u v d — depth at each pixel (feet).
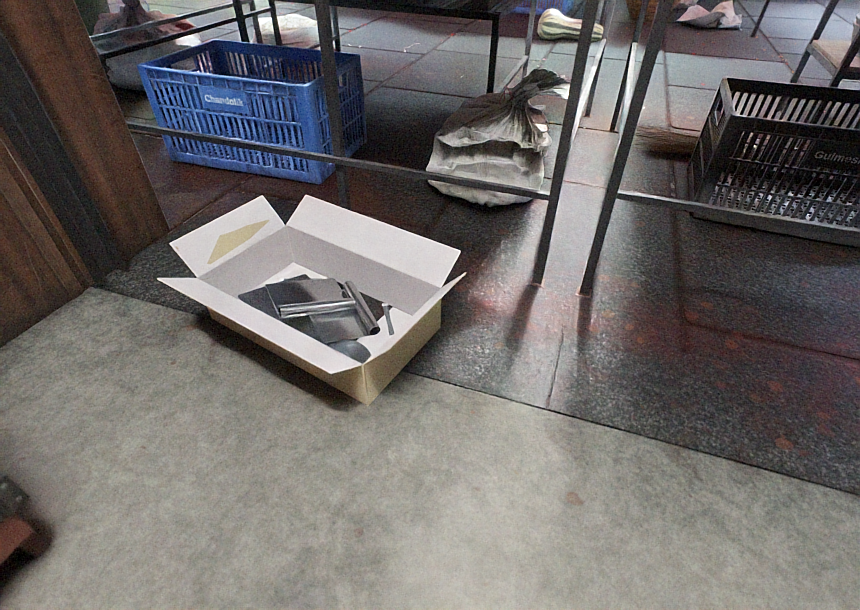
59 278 3.284
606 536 2.243
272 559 2.133
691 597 2.059
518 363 3.038
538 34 9.775
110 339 3.129
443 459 2.527
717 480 2.470
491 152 4.168
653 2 10.848
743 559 2.182
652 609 2.020
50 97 3.001
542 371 2.992
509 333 3.241
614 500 2.376
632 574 2.121
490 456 2.546
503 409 2.778
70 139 3.165
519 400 2.819
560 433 2.663
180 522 2.248
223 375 2.921
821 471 2.517
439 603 2.017
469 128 4.164
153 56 6.538
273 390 2.844
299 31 7.706
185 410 2.722
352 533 2.227
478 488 2.409
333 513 2.296
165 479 2.407
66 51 3.030
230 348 3.091
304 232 3.495
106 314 3.308
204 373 2.930
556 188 3.124
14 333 3.116
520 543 2.210
